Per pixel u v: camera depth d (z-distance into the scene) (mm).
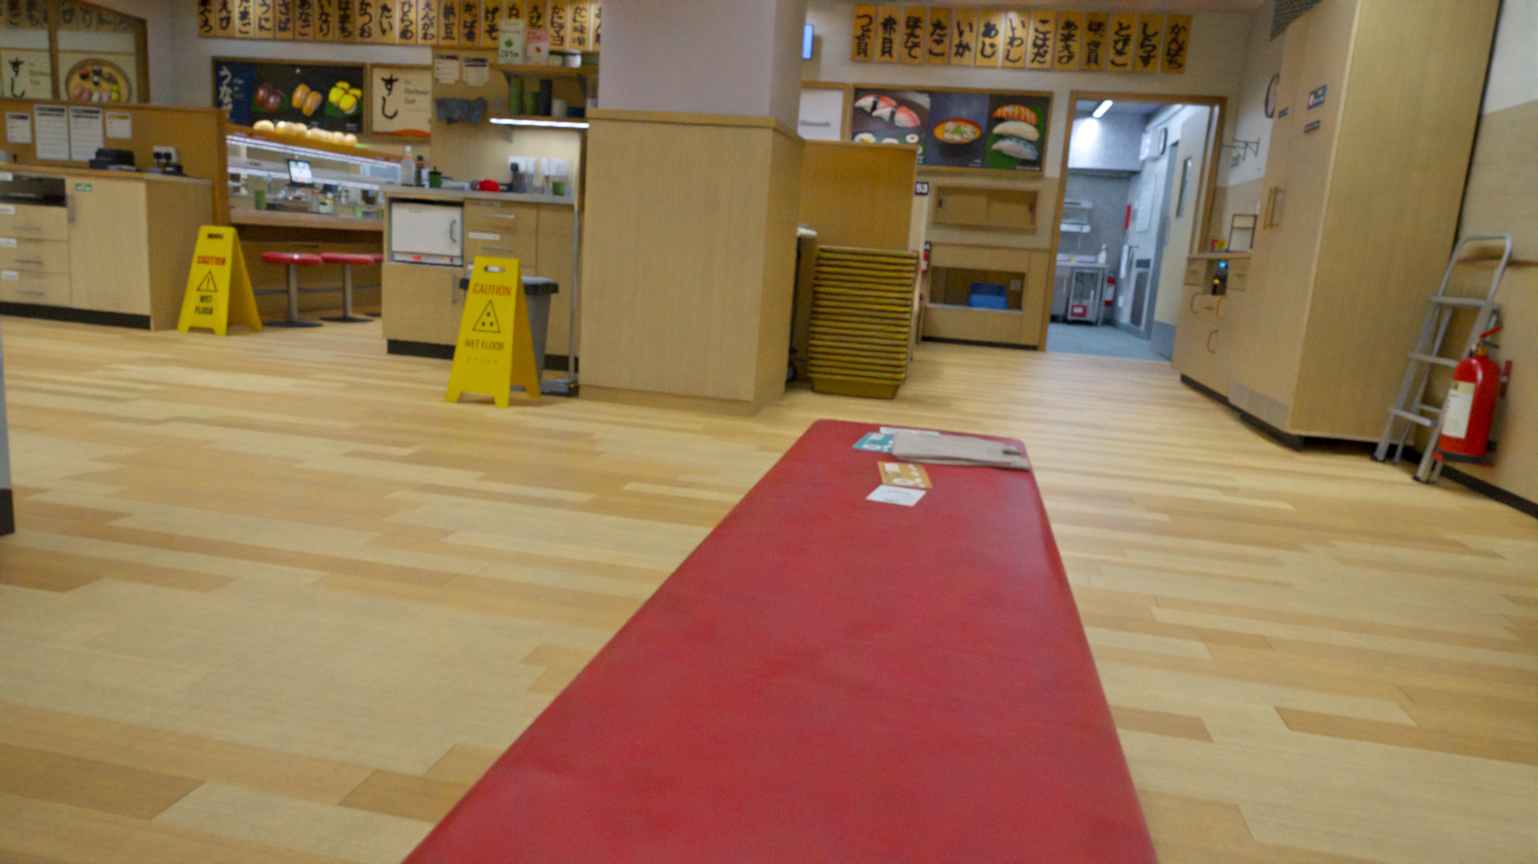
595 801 538
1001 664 768
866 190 5388
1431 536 3107
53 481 2628
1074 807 568
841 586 913
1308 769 1557
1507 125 3944
